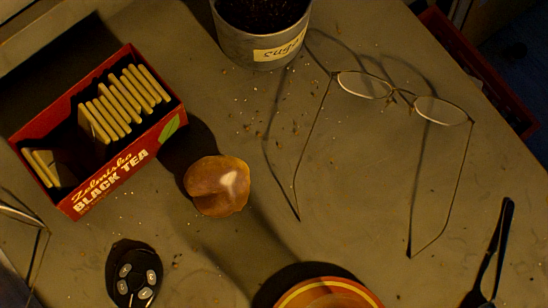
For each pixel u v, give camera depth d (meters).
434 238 0.591
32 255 0.579
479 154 0.613
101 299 0.571
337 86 0.628
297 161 0.608
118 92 0.562
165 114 0.580
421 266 0.584
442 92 0.629
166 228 0.589
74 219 0.580
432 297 0.577
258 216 0.594
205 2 0.650
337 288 0.568
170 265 0.580
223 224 0.591
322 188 0.602
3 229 0.585
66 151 0.591
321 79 0.630
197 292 0.574
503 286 0.580
